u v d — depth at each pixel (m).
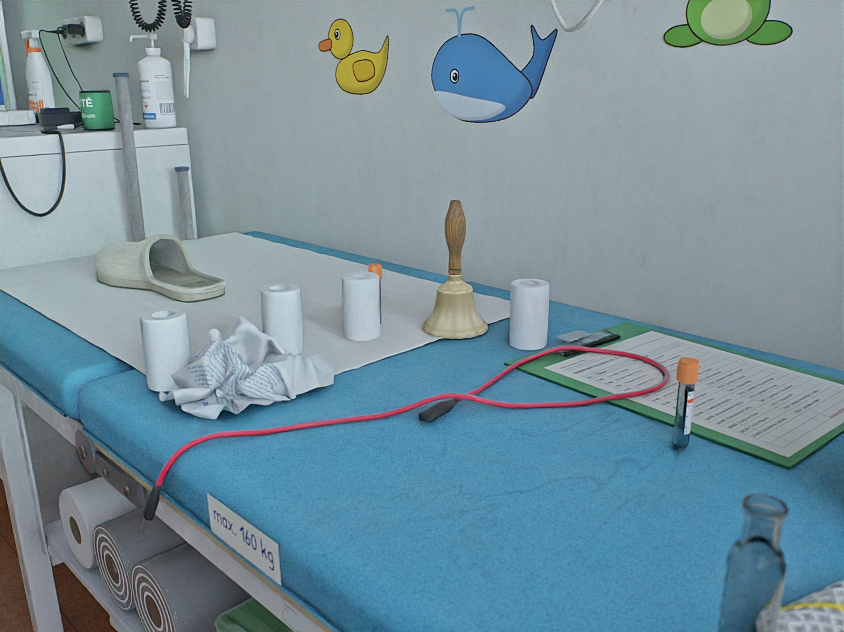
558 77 1.055
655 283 1.016
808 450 0.638
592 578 0.482
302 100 1.480
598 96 1.017
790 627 0.403
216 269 1.276
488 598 0.464
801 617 0.408
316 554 0.520
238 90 1.632
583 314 1.022
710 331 0.974
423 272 1.251
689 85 0.925
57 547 1.196
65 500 1.135
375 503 0.570
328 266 1.289
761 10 0.845
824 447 0.649
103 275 1.172
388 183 1.353
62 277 1.234
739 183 0.907
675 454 0.640
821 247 0.855
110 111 1.686
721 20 0.879
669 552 0.507
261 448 0.656
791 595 0.463
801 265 0.875
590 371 0.814
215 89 1.698
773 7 0.837
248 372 0.743
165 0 1.662
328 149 1.454
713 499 0.571
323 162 1.474
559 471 0.614
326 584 0.508
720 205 0.929
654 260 1.010
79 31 2.020
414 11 1.221
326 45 1.392
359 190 1.414
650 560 0.499
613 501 0.570
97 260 1.179
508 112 1.129
